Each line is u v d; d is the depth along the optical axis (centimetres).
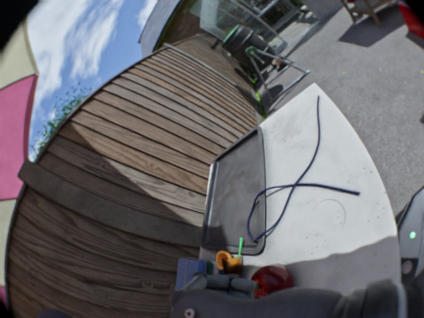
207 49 193.4
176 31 322.4
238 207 40.7
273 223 29.2
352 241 14.7
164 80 93.4
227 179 51.7
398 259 7.2
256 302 5.2
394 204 39.6
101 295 28.4
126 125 62.0
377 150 55.2
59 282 19.7
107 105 58.9
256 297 17.6
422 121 24.4
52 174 31.9
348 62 78.7
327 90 99.3
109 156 51.7
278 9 209.4
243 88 186.6
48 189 29.2
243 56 130.9
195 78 121.2
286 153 33.3
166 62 106.7
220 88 142.2
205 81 129.3
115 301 30.3
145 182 58.9
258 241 27.9
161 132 74.6
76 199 36.7
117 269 37.5
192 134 88.2
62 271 23.0
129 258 41.8
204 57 163.9
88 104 50.9
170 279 47.3
